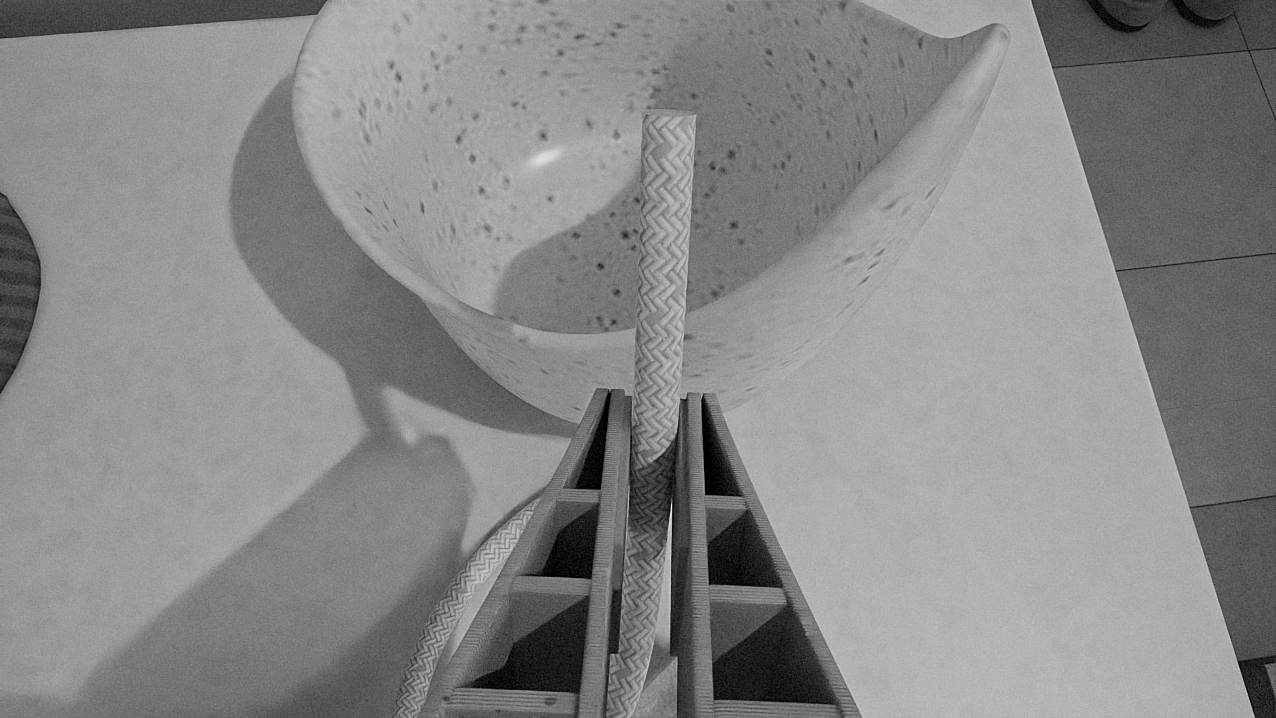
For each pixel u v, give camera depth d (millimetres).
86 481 206
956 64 129
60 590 199
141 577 201
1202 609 212
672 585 112
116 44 241
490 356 168
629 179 229
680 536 101
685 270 105
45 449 208
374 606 202
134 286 221
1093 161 1206
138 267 222
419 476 211
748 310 129
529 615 94
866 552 211
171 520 205
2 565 200
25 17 257
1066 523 216
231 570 202
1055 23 1271
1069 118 1225
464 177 214
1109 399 226
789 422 220
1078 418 224
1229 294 1158
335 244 227
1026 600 210
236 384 215
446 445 213
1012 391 225
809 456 218
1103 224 1178
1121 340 231
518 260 220
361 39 184
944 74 136
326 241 227
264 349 218
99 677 194
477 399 217
